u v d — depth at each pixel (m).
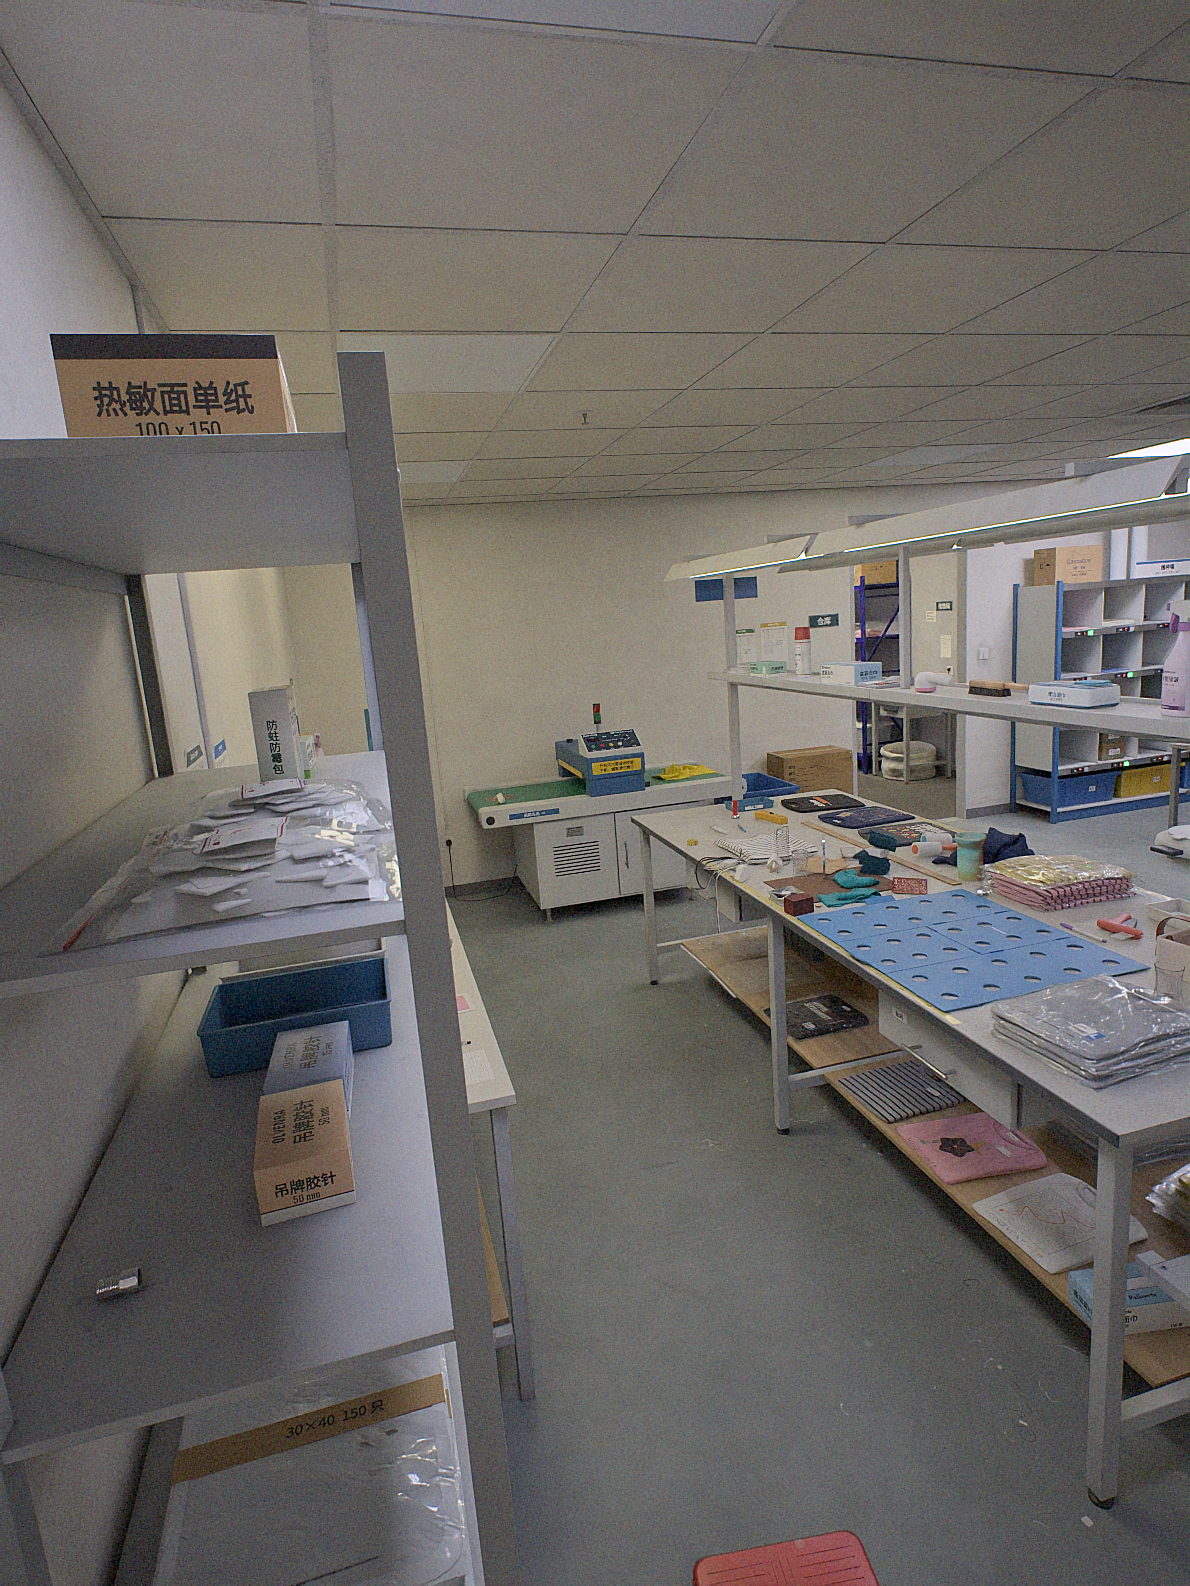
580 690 5.929
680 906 5.396
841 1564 1.238
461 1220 0.704
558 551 5.738
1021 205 1.781
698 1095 3.291
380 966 1.369
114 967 0.608
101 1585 0.877
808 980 3.746
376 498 0.599
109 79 1.172
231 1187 0.934
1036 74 1.319
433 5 1.073
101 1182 0.961
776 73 1.272
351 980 1.360
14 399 1.050
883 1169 2.787
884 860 3.041
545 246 1.803
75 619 1.179
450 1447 0.958
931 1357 2.091
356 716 5.575
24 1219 0.809
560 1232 2.614
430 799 0.642
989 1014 1.988
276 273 1.832
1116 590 6.688
